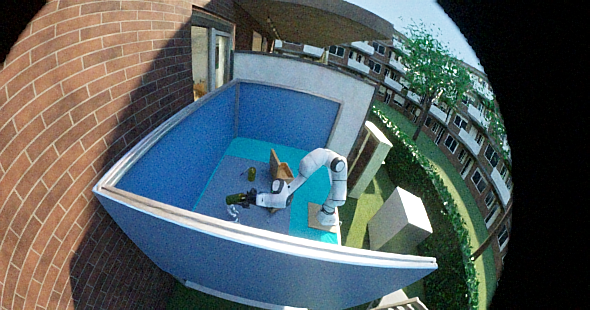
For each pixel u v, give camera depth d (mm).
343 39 1908
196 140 1193
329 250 358
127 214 453
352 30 1186
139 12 356
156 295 1215
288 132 2050
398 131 2955
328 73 1470
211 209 1428
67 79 255
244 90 1790
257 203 979
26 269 174
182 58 862
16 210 164
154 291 1179
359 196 2582
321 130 1890
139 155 609
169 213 412
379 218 1939
